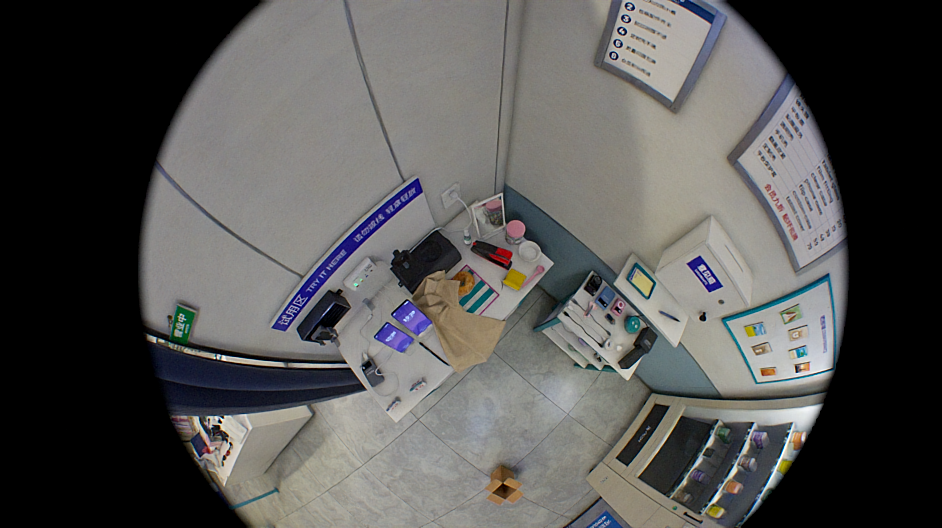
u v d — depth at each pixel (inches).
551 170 31.43
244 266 10.85
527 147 31.12
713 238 14.38
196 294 5.84
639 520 16.21
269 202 10.72
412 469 46.59
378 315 31.44
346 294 26.19
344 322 29.54
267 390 14.41
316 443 44.63
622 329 36.87
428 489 43.99
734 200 12.06
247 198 8.55
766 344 12.86
